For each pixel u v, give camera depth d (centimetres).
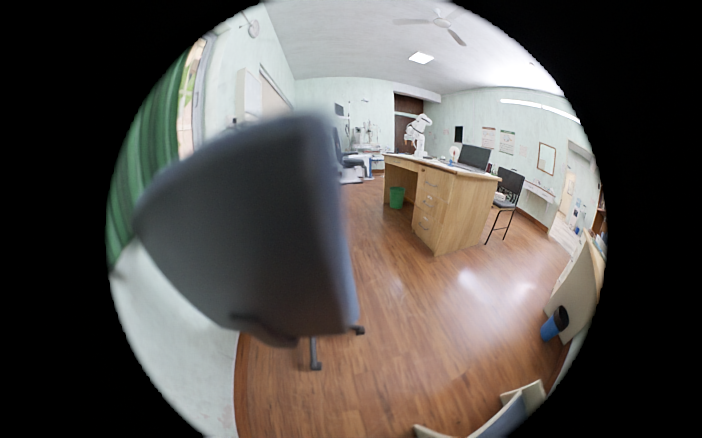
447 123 351.6
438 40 67.3
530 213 176.0
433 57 123.6
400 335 69.8
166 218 7.5
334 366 56.8
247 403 28.7
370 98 313.8
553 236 124.9
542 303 51.8
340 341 68.9
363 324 77.4
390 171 200.3
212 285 14.9
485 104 188.9
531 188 144.8
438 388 40.3
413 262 118.1
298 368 54.1
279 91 153.8
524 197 185.3
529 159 143.4
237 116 64.0
